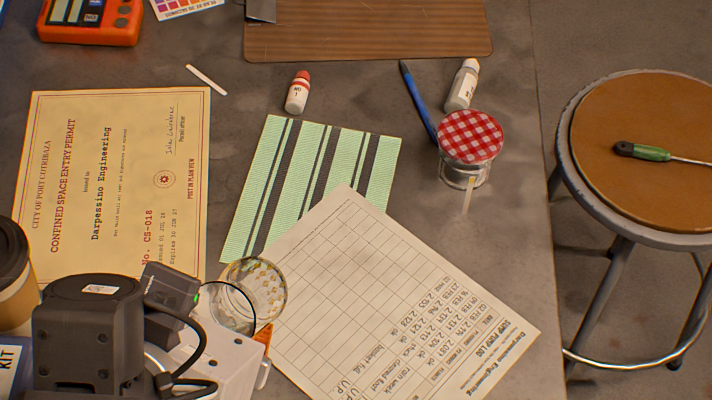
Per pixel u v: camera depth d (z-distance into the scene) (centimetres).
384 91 118.2
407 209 108.1
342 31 123.5
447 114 116.3
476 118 106.9
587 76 241.8
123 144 112.5
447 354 97.7
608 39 249.4
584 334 170.1
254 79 118.8
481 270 103.7
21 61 119.7
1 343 91.4
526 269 103.9
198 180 109.7
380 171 110.7
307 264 103.1
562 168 150.5
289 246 104.3
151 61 120.2
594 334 200.2
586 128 153.0
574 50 246.9
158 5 125.7
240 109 116.0
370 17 125.0
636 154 148.5
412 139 113.9
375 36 123.1
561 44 248.1
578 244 212.9
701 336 200.5
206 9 125.7
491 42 123.0
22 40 121.8
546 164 225.5
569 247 212.4
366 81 119.0
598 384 193.7
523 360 97.7
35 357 53.7
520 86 119.1
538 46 247.5
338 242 104.8
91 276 59.1
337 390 95.1
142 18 123.4
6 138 112.7
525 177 111.1
